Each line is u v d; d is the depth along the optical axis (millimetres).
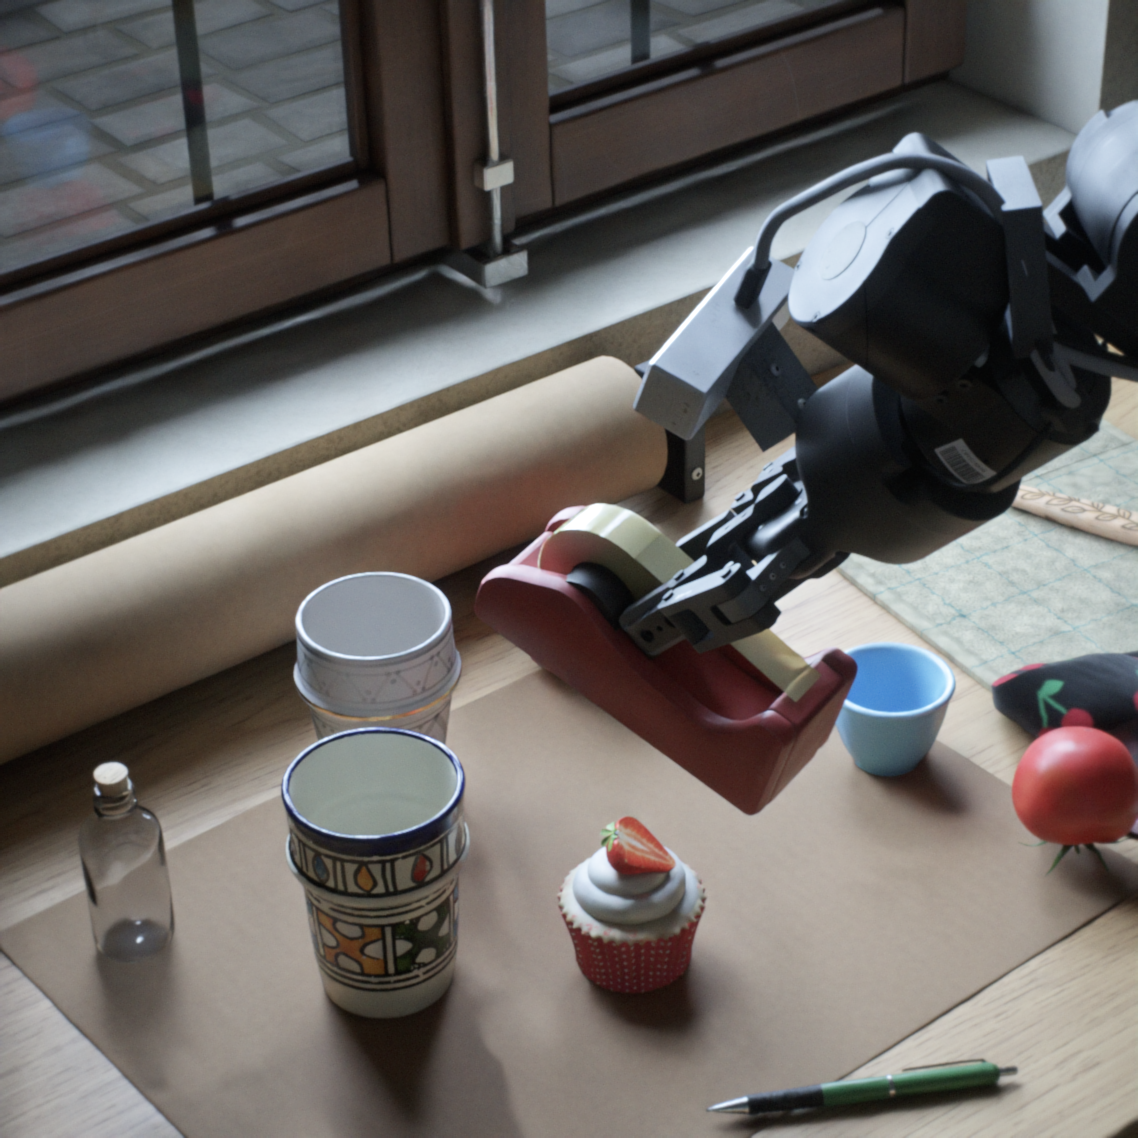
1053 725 1407
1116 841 1356
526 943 1302
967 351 923
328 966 1249
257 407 1566
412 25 1570
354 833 1274
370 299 1676
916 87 1923
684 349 994
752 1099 1196
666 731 1103
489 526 1515
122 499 1484
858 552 1003
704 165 1828
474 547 1517
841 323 916
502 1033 1249
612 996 1269
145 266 1528
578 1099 1212
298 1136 1198
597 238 1739
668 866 1256
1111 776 1303
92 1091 1225
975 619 1517
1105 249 914
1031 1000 1260
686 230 1746
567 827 1376
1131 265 904
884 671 1421
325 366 1605
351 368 1602
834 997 1265
